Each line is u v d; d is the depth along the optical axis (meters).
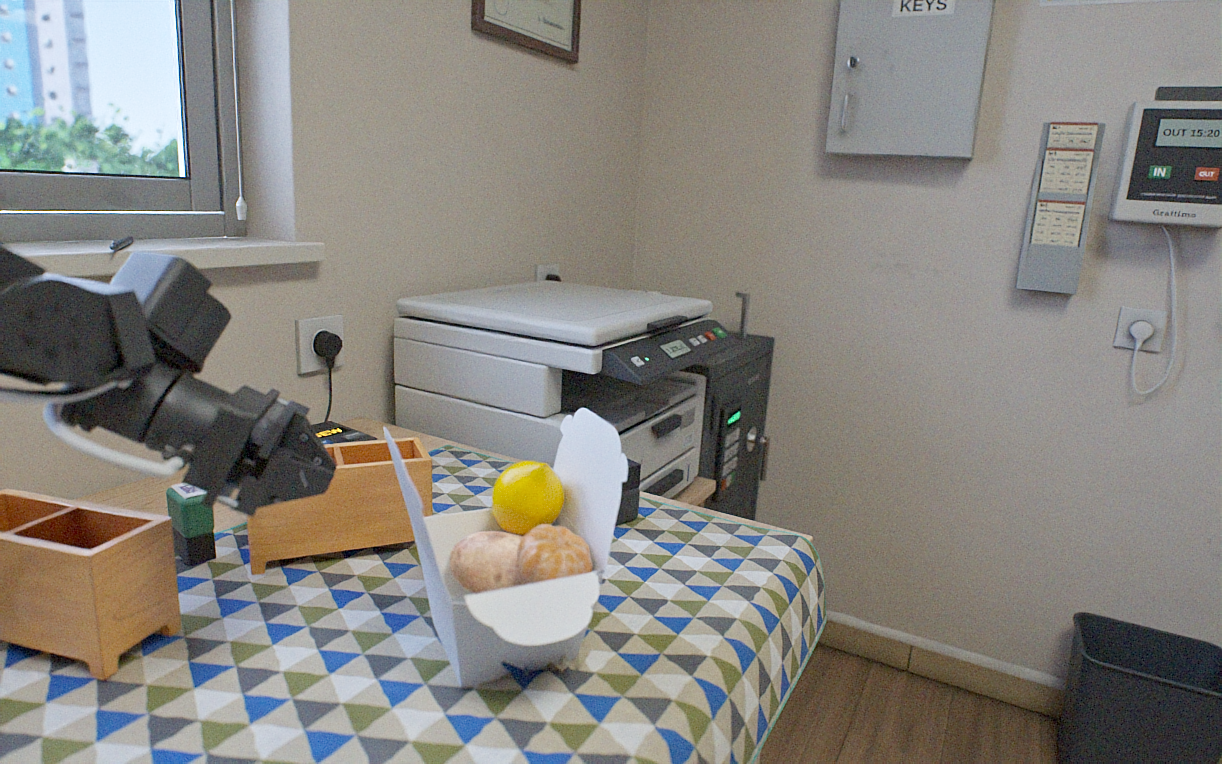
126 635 0.543
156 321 0.478
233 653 0.573
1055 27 1.435
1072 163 1.436
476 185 1.381
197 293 0.504
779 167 1.755
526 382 1.069
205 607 0.633
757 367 1.718
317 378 1.130
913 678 1.783
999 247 1.555
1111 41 1.394
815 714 1.637
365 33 1.101
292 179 1.036
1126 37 1.381
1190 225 1.301
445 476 0.963
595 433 0.604
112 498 0.836
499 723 0.517
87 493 0.856
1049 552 1.609
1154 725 1.353
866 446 1.770
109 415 0.472
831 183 1.703
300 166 1.042
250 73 1.041
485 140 1.382
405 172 1.220
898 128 1.537
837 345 1.763
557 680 0.563
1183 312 1.414
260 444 0.493
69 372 0.424
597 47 1.663
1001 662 1.698
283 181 1.045
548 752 0.492
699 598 0.698
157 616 0.571
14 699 0.504
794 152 1.732
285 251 1.010
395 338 1.185
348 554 0.743
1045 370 1.553
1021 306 1.554
